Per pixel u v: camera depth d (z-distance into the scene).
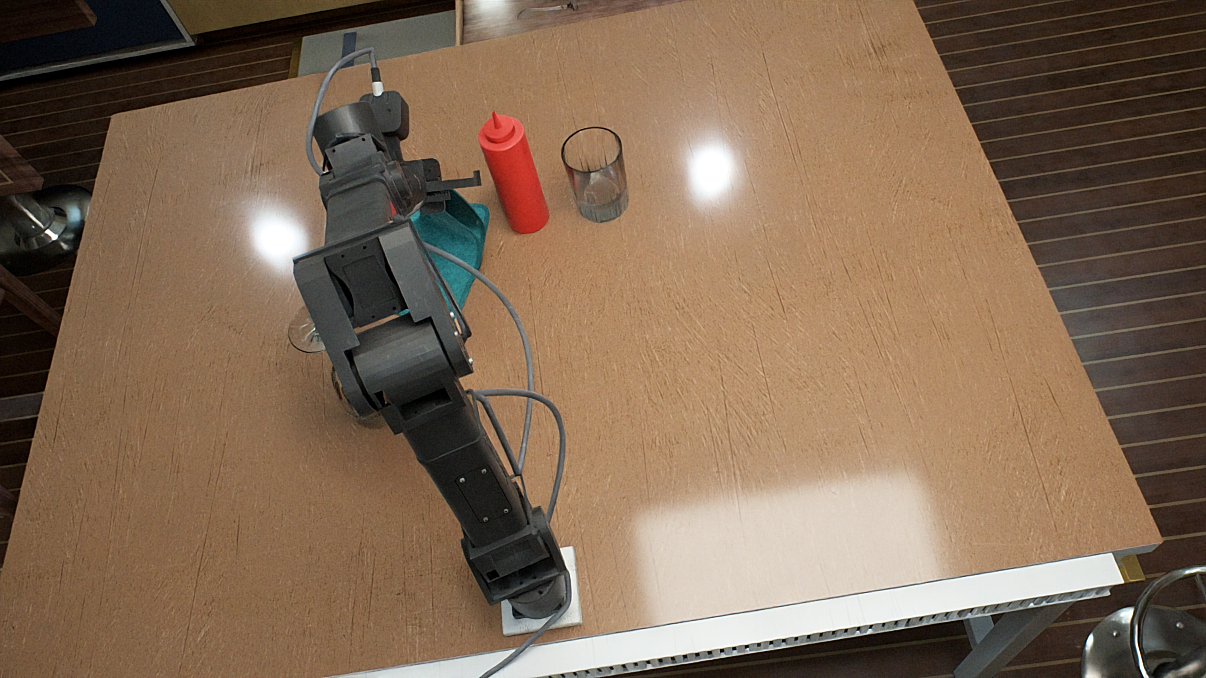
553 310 1.116
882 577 0.897
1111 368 1.844
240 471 1.058
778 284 1.092
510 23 1.885
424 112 1.330
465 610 0.936
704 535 0.943
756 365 1.039
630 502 0.973
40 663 0.968
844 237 1.114
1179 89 2.194
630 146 1.240
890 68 1.250
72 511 1.060
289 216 1.259
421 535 0.986
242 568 0.994
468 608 0.937
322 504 1.021
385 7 2.774
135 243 1.272
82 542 1.037
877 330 1.041
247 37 2.790
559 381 1.063
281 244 1.234
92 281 1.246
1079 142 2.152
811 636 0.900
